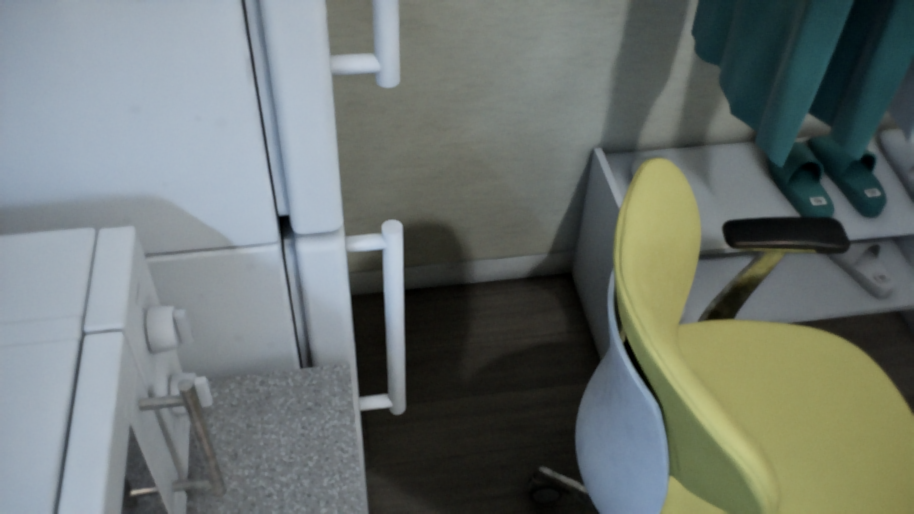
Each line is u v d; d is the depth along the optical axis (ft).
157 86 2.356
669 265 3.956
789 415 4.631
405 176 6.551
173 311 2.473
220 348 3.180
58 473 1.927
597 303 6.939
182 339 2.531
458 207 6.874
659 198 3.918
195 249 2.810
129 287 2.305
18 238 2.384
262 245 2.862
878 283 6.946
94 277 2.308
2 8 2.129
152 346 2.455
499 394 6.762
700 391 3.148
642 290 3.488
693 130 6.696
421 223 6.933
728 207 6.344
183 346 3.138
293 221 2.805
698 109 6.552
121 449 2.066
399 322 3.423
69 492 1.895
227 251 2.845
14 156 2.441
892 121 6.980
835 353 4.947
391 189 6.622
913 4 4.230
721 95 6.490
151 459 2.360
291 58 2.362
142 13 2.198
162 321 2.450
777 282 7.074
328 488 2.891
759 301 6.930
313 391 3.145
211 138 2.507
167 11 2.205
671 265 3.977
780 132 4.686
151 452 2.368
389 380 3.715
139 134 2.457
